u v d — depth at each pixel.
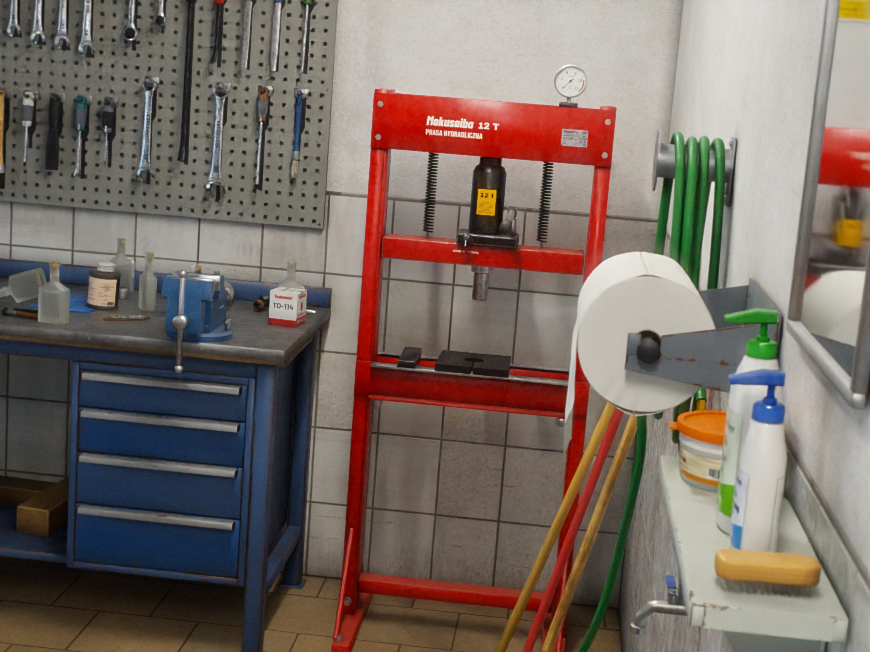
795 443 1.617
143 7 4.213
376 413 4.376
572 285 4.247
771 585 1.317
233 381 3.701
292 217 4.277
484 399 3.940
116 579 4.335
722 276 2.480
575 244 4.225
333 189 4.272
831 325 1.420
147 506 3.784
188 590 4.291
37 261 4.377
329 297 4.289
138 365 3.719
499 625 4.205
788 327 1.633
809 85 1.747
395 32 4.173
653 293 1.815
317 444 4.413
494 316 4.287
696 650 2.344
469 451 4.368
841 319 1.374
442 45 4.166
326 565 4.478
